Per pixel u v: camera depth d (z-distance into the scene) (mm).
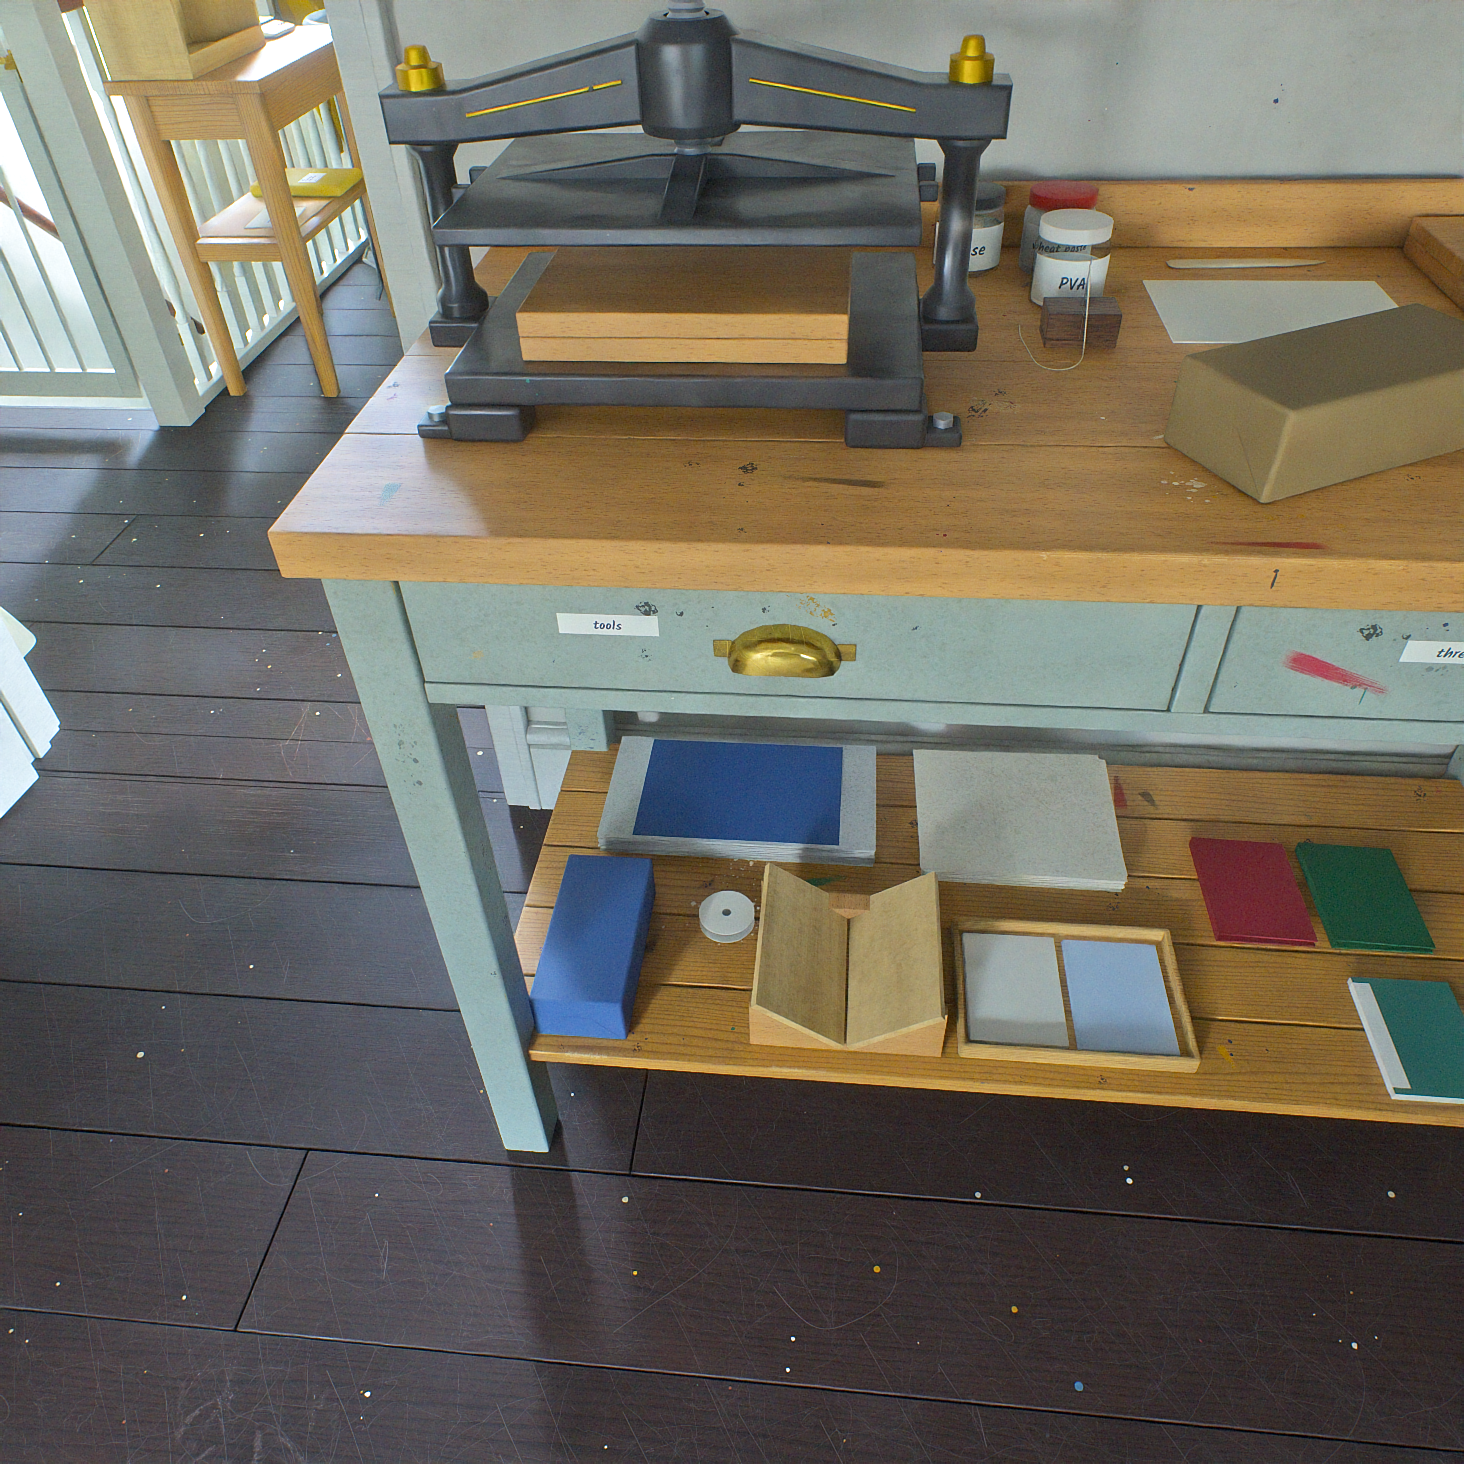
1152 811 1479
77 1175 1355
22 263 3660
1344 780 1512
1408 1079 1163
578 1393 1156
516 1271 1252
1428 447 774
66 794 1867
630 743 1570
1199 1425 1119
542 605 816
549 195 804
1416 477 767
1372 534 715
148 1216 1314
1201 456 782
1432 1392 1131
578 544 743
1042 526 735
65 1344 1209
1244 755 1599
